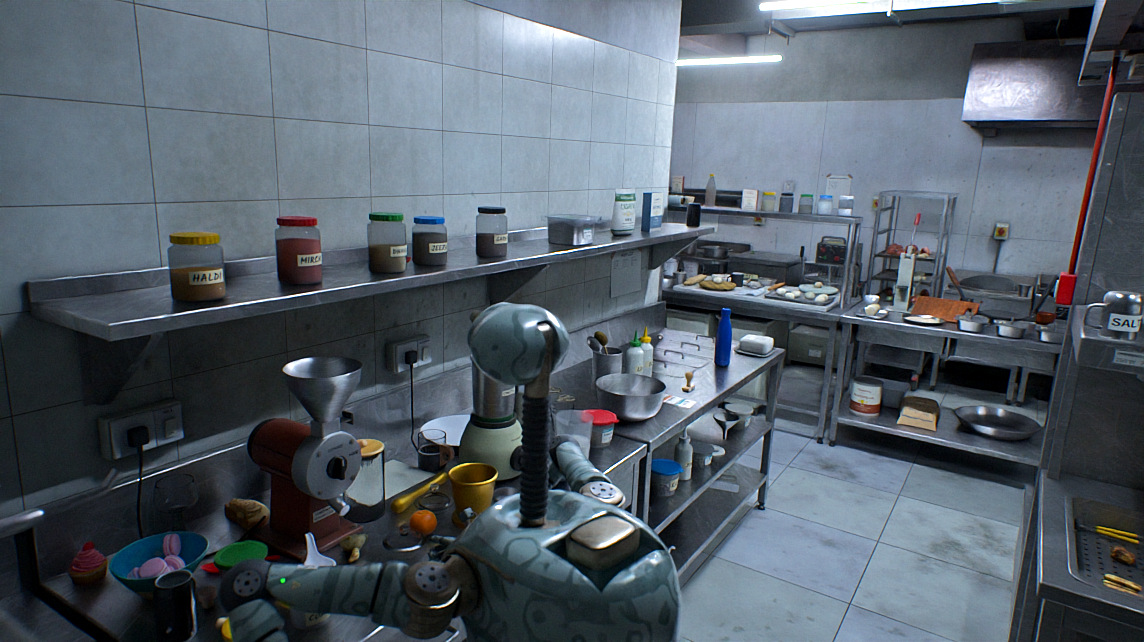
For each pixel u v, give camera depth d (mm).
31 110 1367
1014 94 5061
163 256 1604
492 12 2384
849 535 3472
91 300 1433
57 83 1394
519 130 2597
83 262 1475
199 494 1731
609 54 3034
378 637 1365
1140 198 2003
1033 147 5756
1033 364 4019
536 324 1024
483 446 1948
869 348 6217
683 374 3028
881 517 3664
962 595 3033
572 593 928
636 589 942
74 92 1419
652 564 981
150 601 1429
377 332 2166
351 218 2020
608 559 968
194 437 1729
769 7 3676
